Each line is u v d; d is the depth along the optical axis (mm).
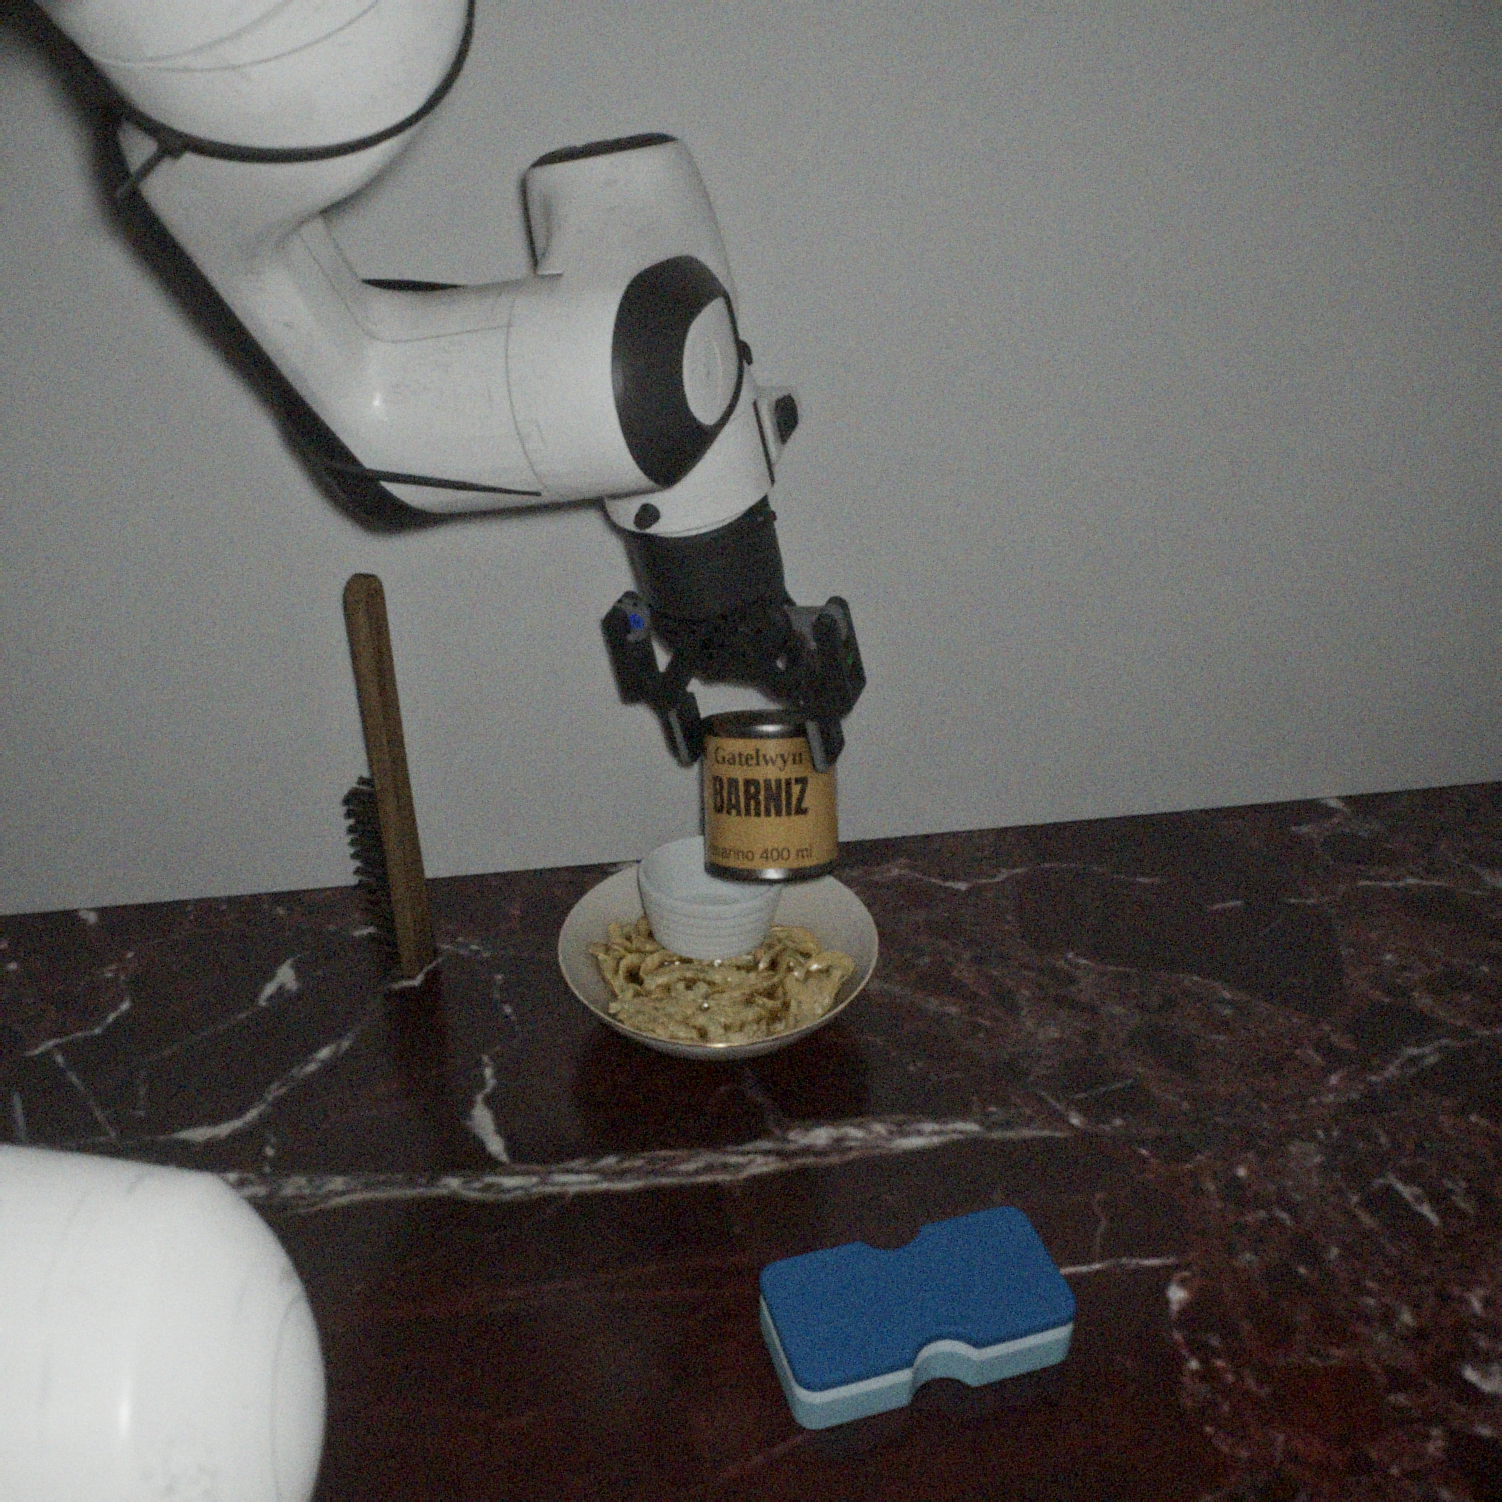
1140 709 1062
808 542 957
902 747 1047
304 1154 810
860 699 1022
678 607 744
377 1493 632
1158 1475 637
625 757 1017
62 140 772
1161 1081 857
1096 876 1041
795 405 772
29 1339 240
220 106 384
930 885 1033
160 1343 247
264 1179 793
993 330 904
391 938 941
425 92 410
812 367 899
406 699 970
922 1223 765
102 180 785
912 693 1026
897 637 1002
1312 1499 625
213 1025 905
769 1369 688
